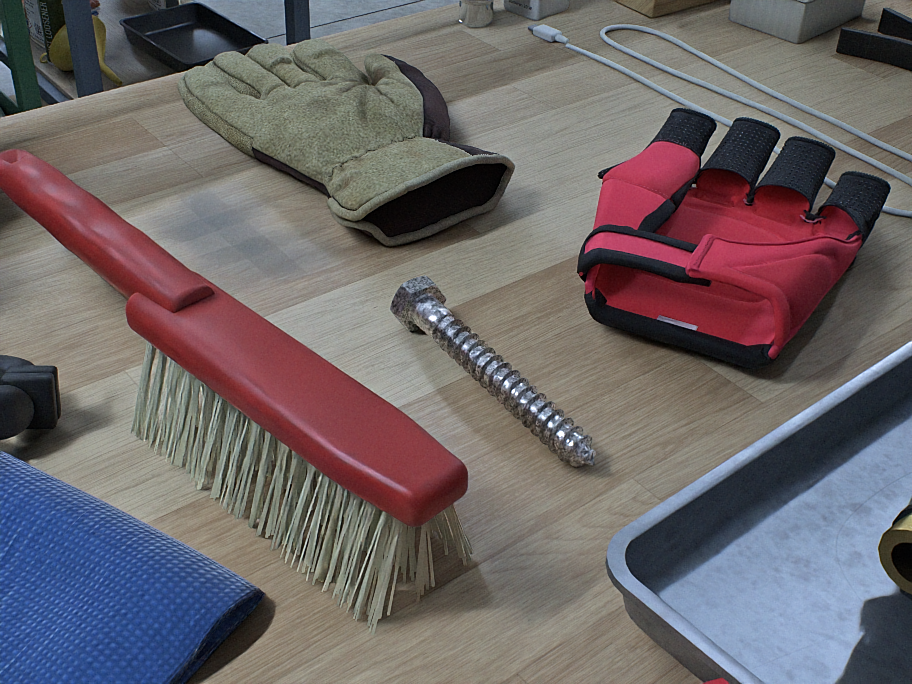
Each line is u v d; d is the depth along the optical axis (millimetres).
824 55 833
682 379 528
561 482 471
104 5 2686
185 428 464
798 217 624
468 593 423
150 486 461
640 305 552
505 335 550
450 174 667
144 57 2462
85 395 504
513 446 488
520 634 409
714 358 541
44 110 721
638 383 525
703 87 782
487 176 653
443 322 529
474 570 432
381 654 400
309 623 410
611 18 876
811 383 529
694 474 478
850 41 829
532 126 727
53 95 2329
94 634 387
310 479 418
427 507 381
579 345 546
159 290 454
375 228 599
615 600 423
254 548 437
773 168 637
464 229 626
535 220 636
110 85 2347
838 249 554
